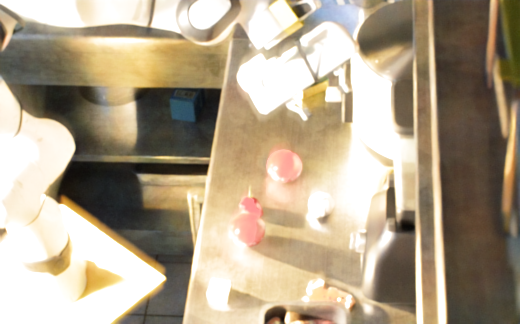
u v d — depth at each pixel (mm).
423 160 1673
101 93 3216
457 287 1062
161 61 2798
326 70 1953
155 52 2760
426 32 1889
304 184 2356
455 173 1169
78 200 3377
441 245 1101
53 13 1932
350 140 2445
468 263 1083
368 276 2078
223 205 2323
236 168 2399
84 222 2570
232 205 2322
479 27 1340
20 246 2286
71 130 3183
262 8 1924
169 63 2801
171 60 2794
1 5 1929
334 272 2183
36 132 2163
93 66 2828
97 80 2858
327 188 2345
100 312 2383
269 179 2371
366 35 2339
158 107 3236
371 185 2306
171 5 2043
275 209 2309
